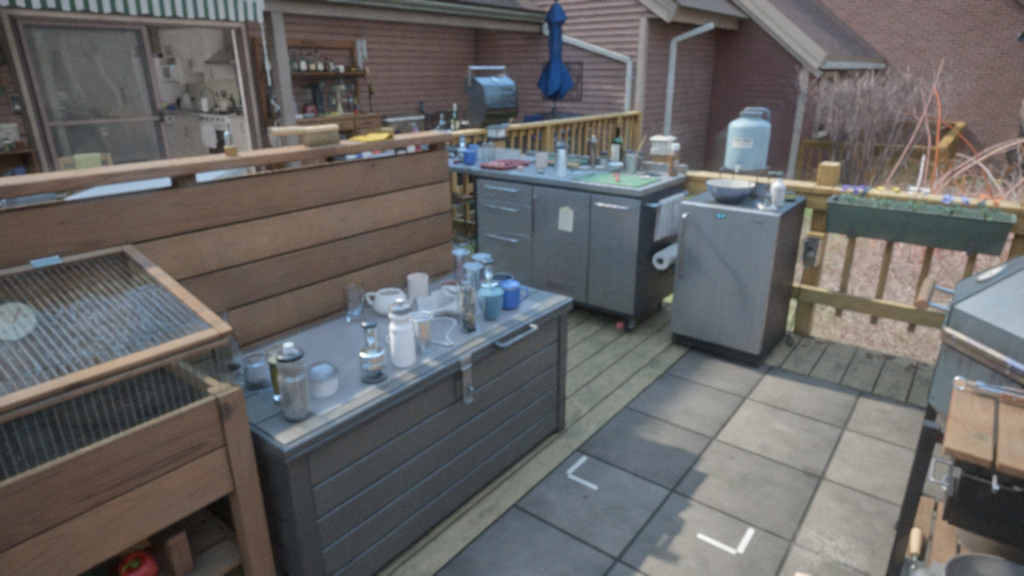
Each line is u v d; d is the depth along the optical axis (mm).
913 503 1467
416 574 1899
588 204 3471
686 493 2257
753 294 3055
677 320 3362
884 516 2137
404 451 1862
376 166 2395
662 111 10014
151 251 1794
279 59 6568
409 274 2659
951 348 1479
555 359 2489
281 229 2119
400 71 9785
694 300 3265
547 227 3708
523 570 1914
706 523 2108
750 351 3147
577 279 3674
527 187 3721
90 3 4997
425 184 2629
